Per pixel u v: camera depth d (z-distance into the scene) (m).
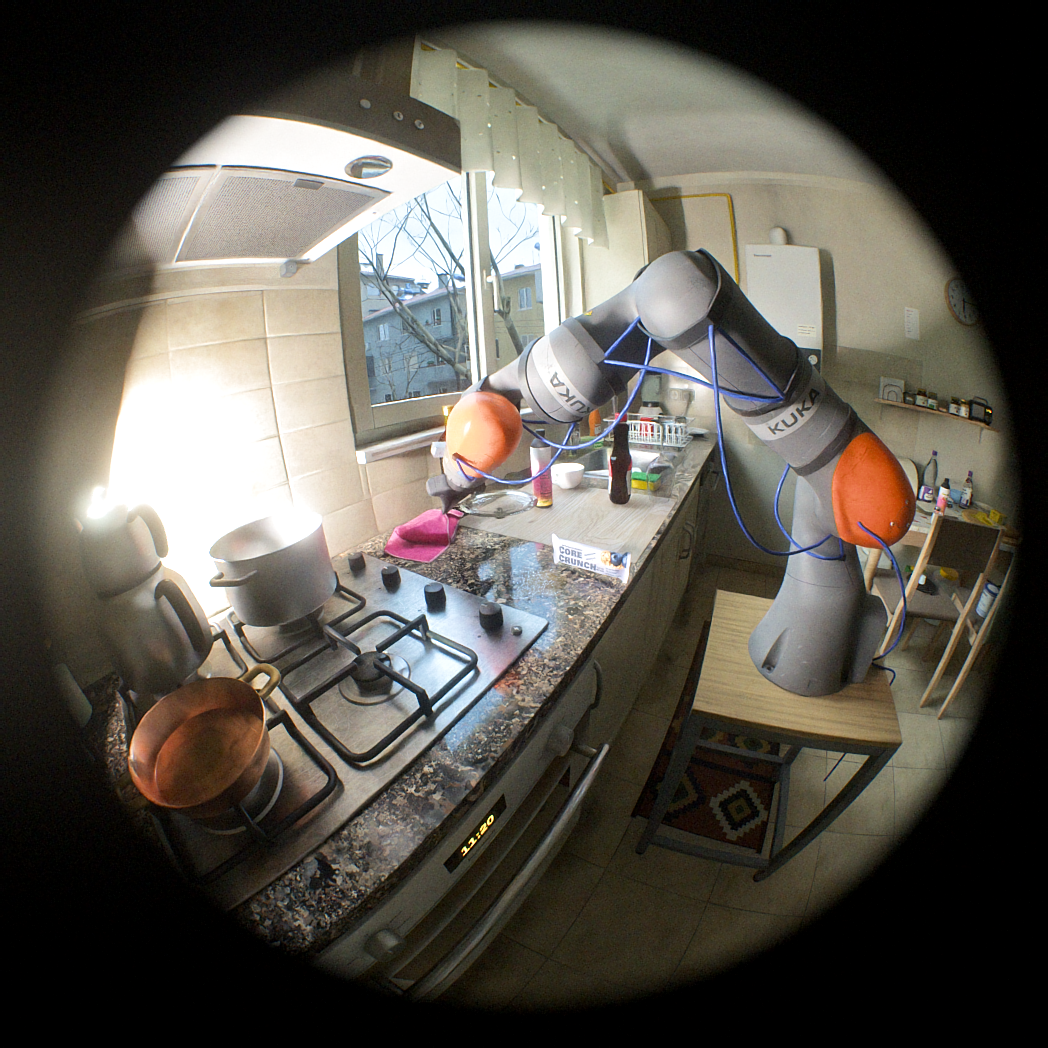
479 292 1.138
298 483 0.711
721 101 0.818
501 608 0.548
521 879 0.328
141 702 0.333
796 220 1.376
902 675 1.170
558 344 0.477
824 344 1.587
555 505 1.041
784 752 1.047
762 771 0.999
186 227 0.285
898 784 0.708
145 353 0.390
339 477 0.796
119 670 0.282
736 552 2.307
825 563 0.522
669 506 0.986
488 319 1.193
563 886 0.753
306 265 0.604
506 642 0.514
